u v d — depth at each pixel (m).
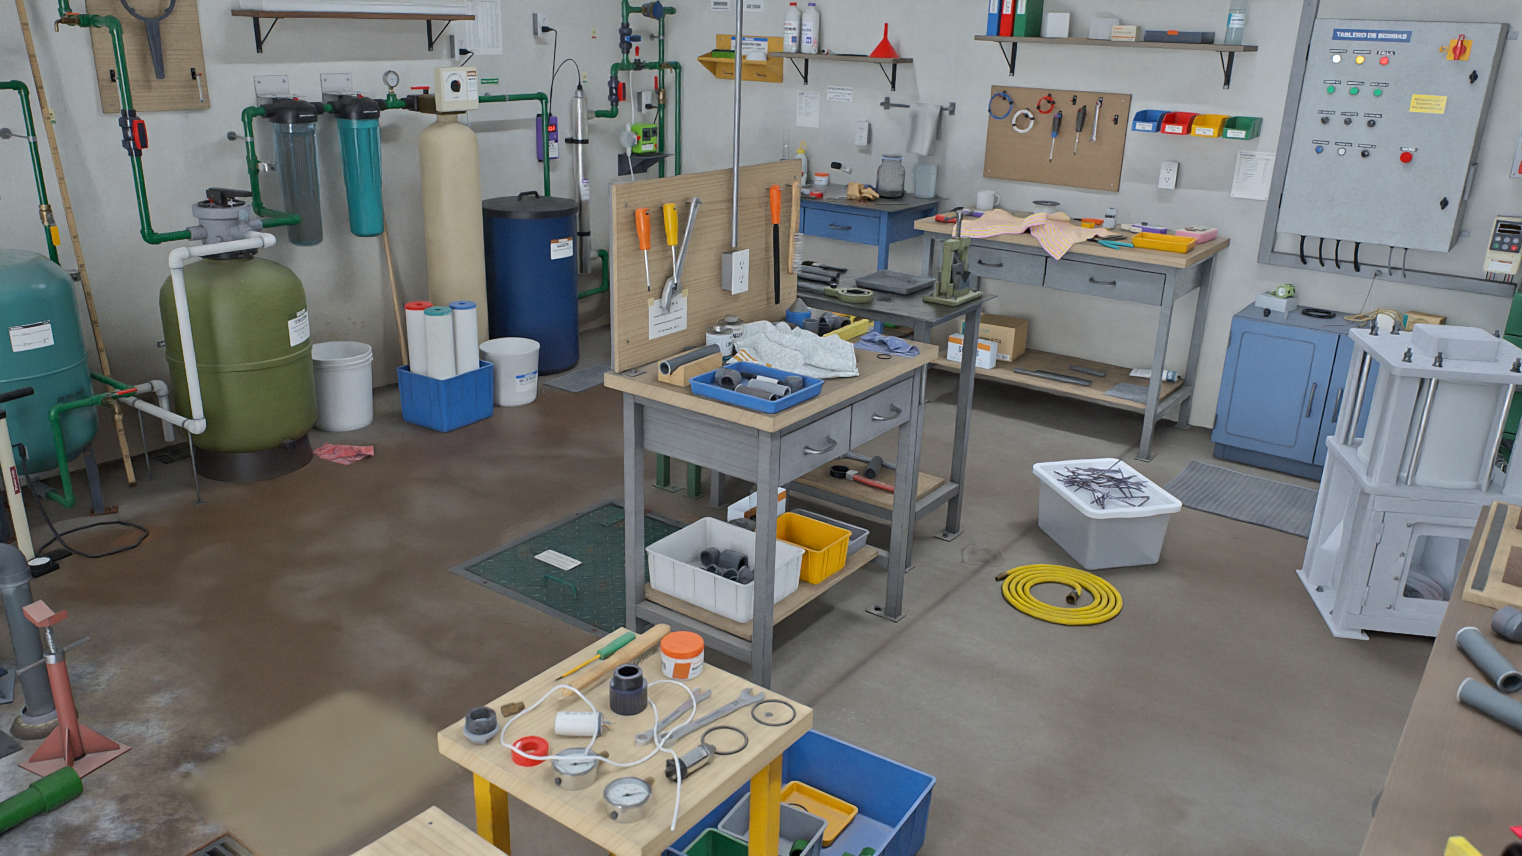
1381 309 4.501
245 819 2.549
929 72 5.536
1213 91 4.806
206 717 2.904
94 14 3.798
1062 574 3.757
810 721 1.860
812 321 3.220
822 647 3.310
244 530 3.922
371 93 5.011
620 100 5.955
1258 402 4.638
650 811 1.611
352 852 2.461
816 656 3.263
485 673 3.131
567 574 3.690
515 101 5.670
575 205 5.518
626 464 2.987
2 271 3.542
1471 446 3.245
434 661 3.180
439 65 5.263
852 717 2.985
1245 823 2.634
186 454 4.563
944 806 2.660
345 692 3.026
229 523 3.970
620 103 6.263
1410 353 3.203
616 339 2.847
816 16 5.718
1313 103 4.354
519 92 5.677
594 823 1.588
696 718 1.824
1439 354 3.170
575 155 5.986
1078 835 2.579
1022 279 4.900
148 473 4.361
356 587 3.566
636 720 1.815
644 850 1.548
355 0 4.850
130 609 3.399
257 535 3.889
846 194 5.639
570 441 4.809
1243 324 4.593
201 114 4.434
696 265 3.030
